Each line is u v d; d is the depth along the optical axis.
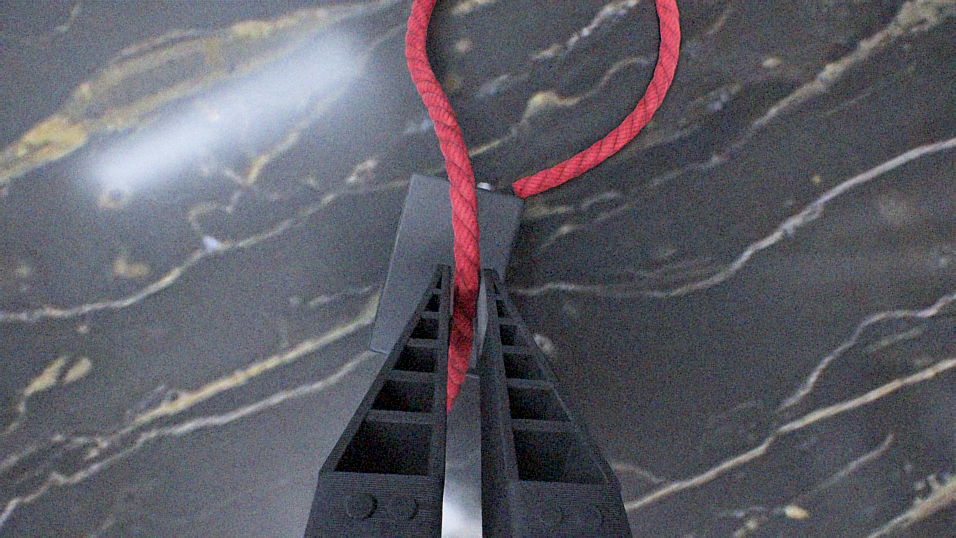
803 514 0.208
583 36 0.212
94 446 0.208
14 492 0.207
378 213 0.210
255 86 0.212
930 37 0.213
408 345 0.118
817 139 0.211
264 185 0.211
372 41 0.212
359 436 0.094
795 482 0.208
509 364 0.123
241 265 0.210
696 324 0.209
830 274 0.210
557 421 0.101
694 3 0.213
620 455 0.208
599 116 0.212
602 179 0.211
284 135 0.211
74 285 0.210
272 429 0.208
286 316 0.209
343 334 0.209
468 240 0.148
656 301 0.210
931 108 0.212
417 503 0.081
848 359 0.209
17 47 0.212
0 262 0.210
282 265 0.210
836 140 0.211
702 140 0.211
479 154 0.211
